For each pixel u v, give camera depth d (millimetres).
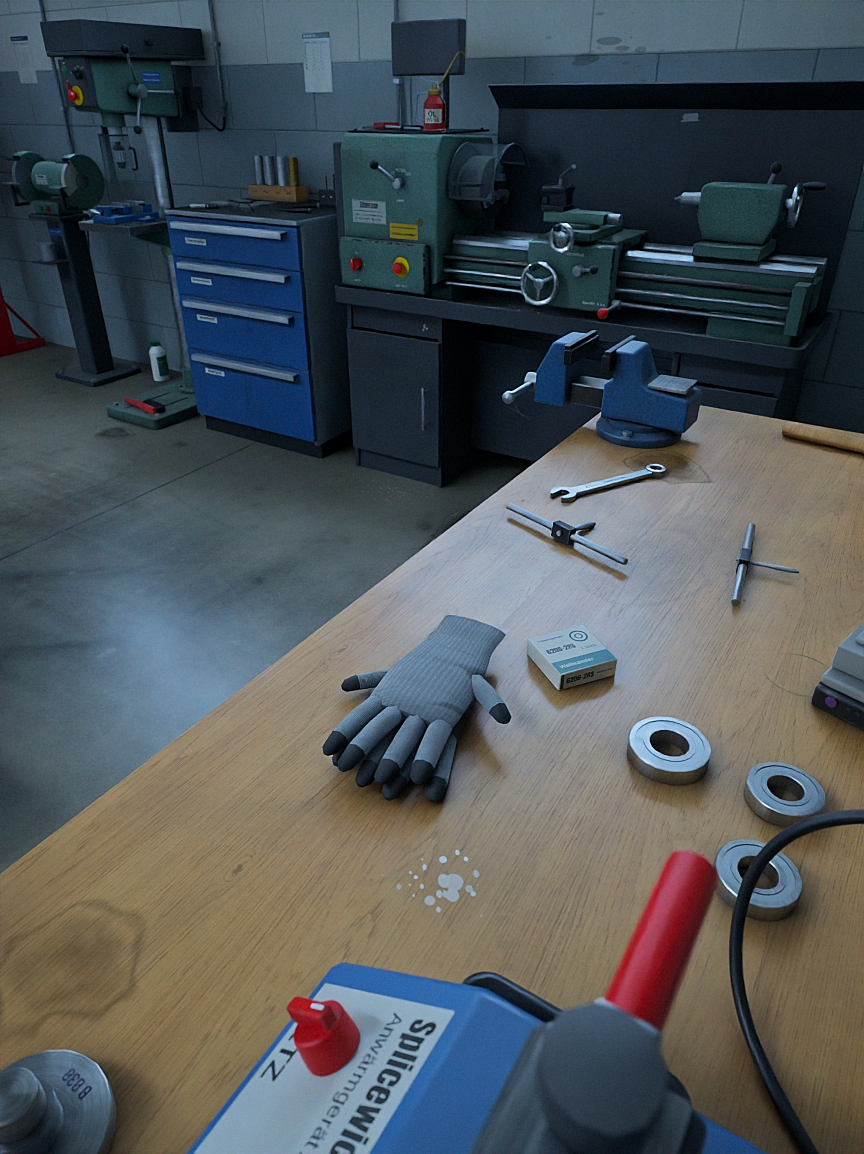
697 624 897
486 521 1116
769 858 504
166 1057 493
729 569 1001
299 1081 390
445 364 2989
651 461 1298
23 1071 434
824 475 1249
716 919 575
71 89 3222
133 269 4458
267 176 3514
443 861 618
